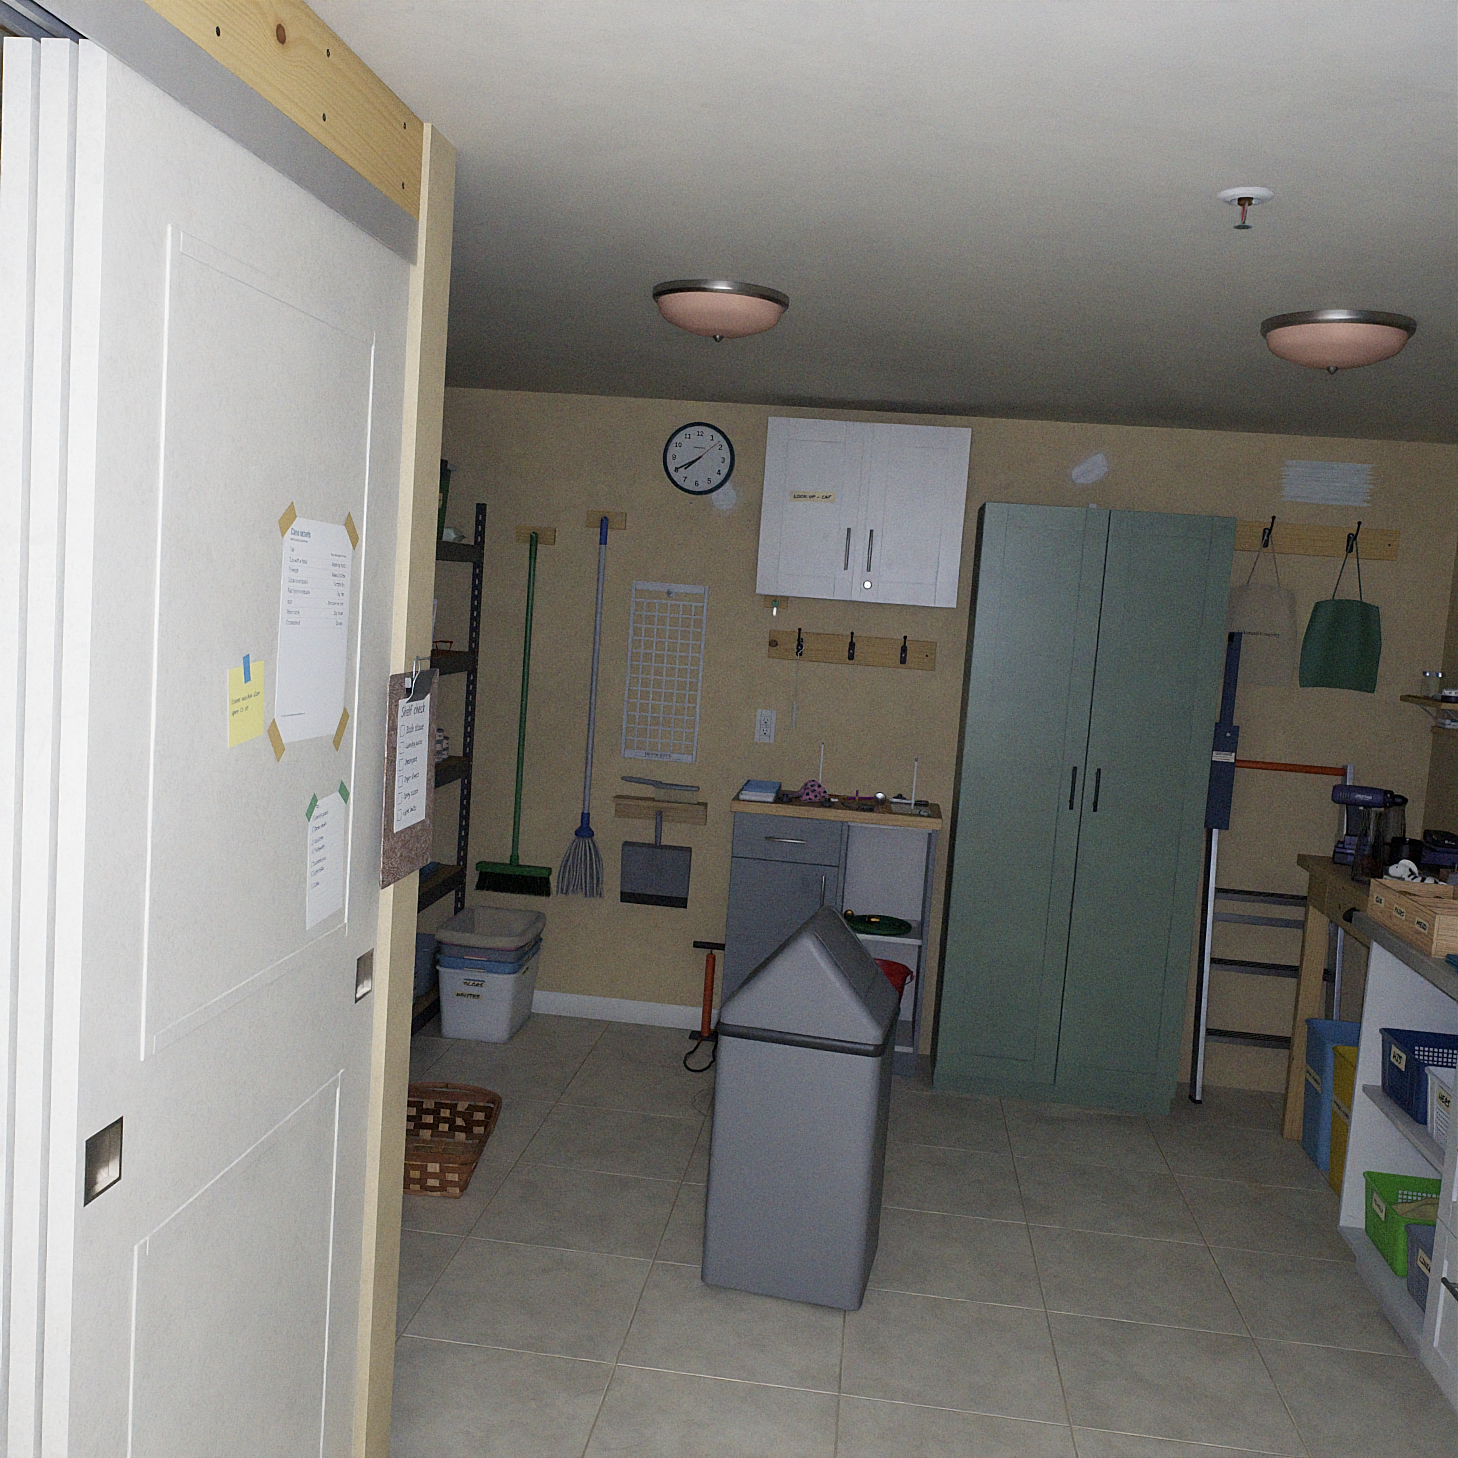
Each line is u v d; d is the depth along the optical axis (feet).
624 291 10.297
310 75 5.450
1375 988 11.419
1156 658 14.418
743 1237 10.467
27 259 4.229
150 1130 4.930
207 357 4.879
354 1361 7.245
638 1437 8.694
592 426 16.295
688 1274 10.797
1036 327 10.528
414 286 6.791
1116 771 14.565
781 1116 10.326
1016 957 14.858
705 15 5.218
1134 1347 10.192
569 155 7.072
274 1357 6.198
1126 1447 8.957
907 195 7.345
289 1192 6.212
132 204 4.339
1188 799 14.477
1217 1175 13.479
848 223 7.979
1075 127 6.134
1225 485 15.512
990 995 14.926
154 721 4.708
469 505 16.551
